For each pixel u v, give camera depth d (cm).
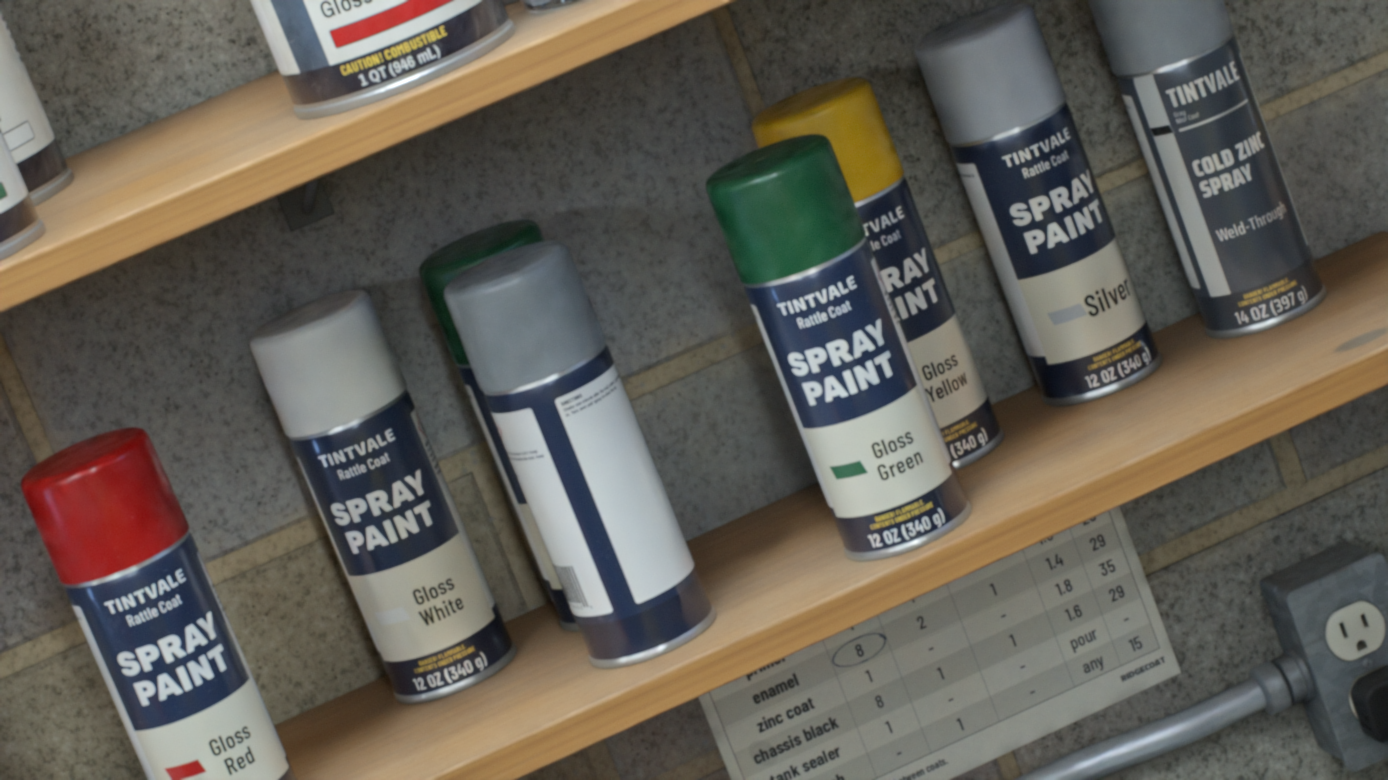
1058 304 211.4
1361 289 213.5
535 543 207.4
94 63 205.5
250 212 208.4
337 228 209.6
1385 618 221.3
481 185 211.1
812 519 211.2
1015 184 209.9
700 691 196.9
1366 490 225.3
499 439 205.6
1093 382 212.4
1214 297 213.6
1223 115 210.4
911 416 199.1
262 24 187.2
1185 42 209.3
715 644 197.4
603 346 197.9
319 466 203.5
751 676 218.5
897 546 199.8
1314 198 222.1
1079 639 222.6
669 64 212.4
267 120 191.8
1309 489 224.9
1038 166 209.6
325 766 202.3
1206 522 223.5
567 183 212.1
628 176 212.8
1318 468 224.5
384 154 209.6
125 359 208.1
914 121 216.1
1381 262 216.9
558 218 212.3
